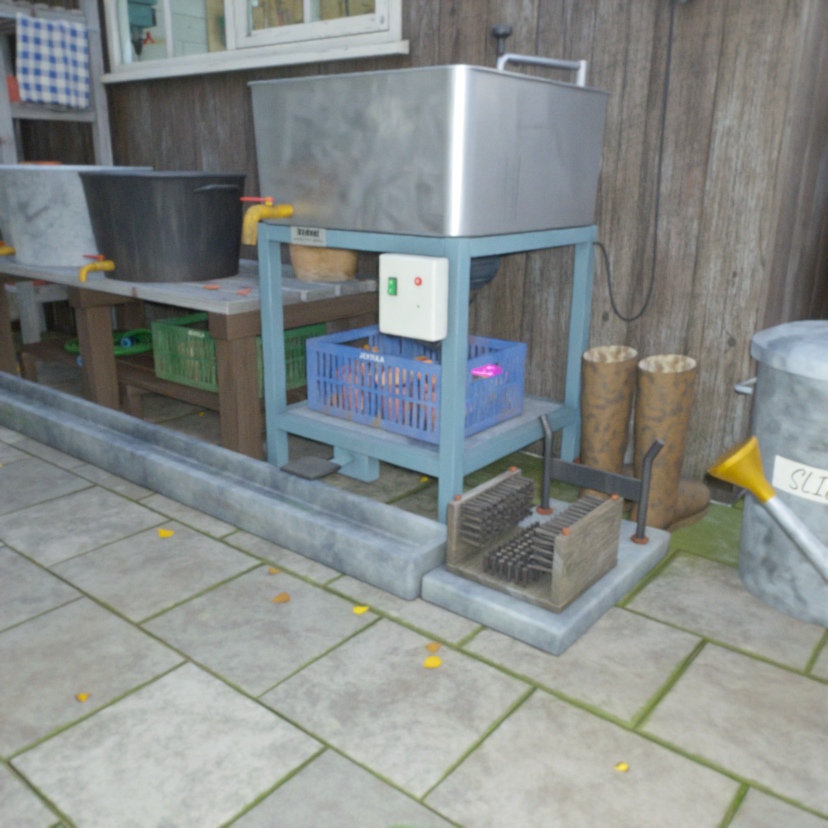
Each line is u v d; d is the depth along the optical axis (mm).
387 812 939
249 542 1613
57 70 2708
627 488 1513
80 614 1344
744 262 1680
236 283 2084
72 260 2397
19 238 2382
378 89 1402
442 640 1286
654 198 1769
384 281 1448
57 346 2691
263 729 1075
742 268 1685
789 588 1353
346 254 2118
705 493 1747
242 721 1091
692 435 1839
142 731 1068
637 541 1511
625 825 927
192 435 2246
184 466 1780
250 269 2374
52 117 2798
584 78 1676
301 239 1621
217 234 2109
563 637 1233
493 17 1913
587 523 1287
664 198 1755
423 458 1548
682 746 1054
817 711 1127
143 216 2007
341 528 1483
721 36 1609
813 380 1242
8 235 2409
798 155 1696
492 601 1306
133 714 1101
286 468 1569
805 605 1340
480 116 1342
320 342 1757
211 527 1675
